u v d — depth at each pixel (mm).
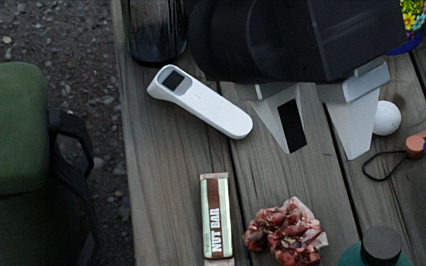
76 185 1598
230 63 450
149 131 1096
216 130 1093
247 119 1075
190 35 467
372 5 445
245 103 1117
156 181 1052
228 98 1123
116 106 2120
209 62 463
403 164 1054
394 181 1040
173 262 986
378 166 1054
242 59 440
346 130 466
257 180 1048
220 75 469
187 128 1097
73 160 2028
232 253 975
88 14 2305
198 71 1151
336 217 1014
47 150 1514
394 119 1050
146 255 993
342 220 1011
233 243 985
